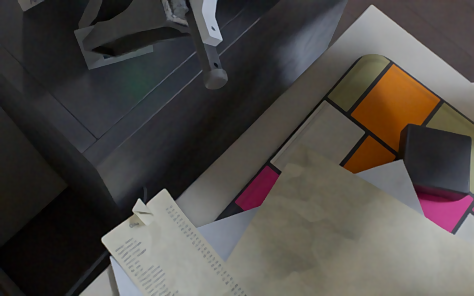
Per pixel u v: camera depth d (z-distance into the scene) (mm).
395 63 574
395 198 512
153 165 467
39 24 404
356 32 587
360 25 590
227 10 420
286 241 495
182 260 485
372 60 573
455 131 550
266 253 489
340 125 543
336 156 531
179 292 476
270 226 499
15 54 394
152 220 480
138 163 432
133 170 434
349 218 508
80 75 392
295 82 560
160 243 489
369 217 508
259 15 421
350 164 529
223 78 282
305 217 506
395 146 539
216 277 480
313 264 490
